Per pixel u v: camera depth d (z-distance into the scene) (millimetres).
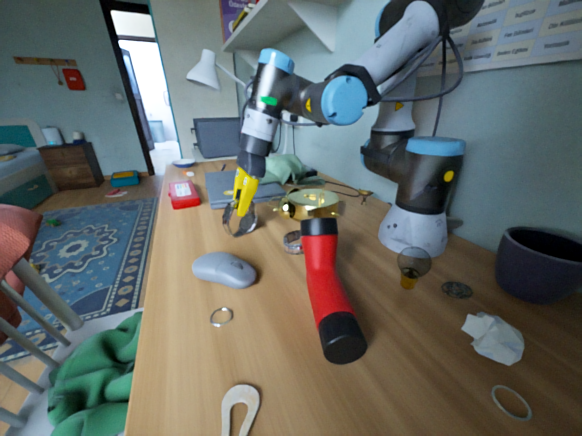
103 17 2775
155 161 4573
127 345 535
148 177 3570
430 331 297
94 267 1585
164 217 599
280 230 536
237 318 316
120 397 436
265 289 365
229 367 257
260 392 235
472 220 495
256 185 452
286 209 547
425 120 548
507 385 240
